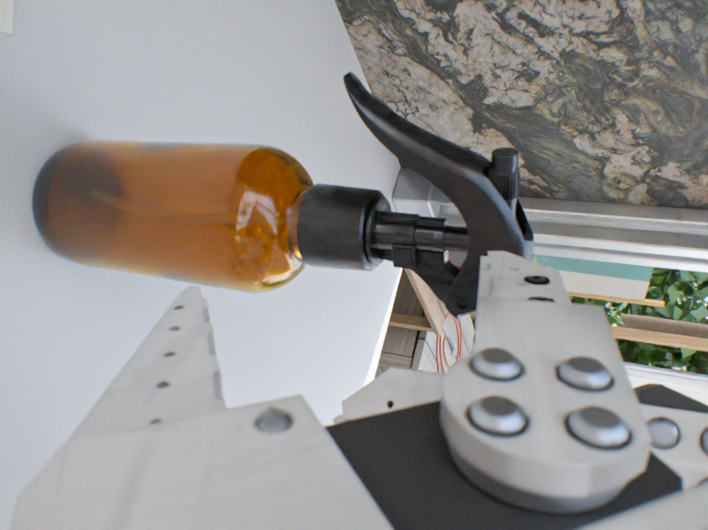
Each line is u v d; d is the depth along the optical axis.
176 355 0.096
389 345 1.992
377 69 0.453
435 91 0.459
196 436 0.065
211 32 0.288
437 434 0.071
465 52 0.414
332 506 0.056
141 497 0.057
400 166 0.567
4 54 0.193
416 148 0.157
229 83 0.306
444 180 0.157
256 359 0.363
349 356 0.503
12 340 0.208
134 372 0.091
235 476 0.060
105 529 0.054
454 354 2.402
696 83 0.384
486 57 0.413
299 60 0.369
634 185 0.498
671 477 0.065
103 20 0.228
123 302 0.255
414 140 0.158
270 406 0.070
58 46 0.211
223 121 0.305
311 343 0.431
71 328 0.231
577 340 0.077
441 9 0.385
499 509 0.061
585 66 0.396
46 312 0.219
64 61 0.214
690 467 0.117
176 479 0.059
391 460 0.067
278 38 0.344
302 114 0.380
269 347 0.376
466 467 0.064
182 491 0.058
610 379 0.070
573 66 0.399
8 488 0.213
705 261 0.507
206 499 0.057
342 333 0.483
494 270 0.129
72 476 0.060
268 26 0.333
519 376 0.070
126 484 0.059
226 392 0.336
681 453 0.118
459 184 0.156
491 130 0.483
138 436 0.065
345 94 0.436
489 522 0.059
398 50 0.429
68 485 0.059
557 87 0.421
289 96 0.363
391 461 0.067
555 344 0.076
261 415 0.069
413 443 0.070
